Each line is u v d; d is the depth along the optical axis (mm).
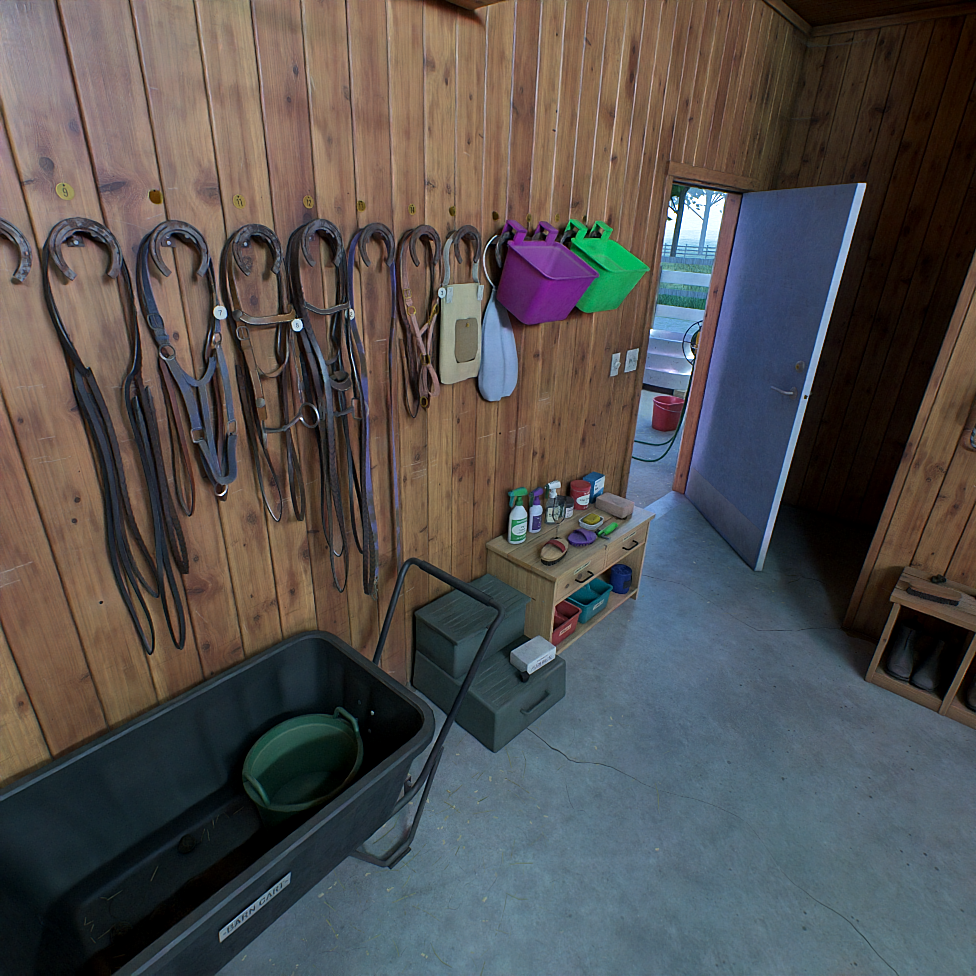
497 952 1595
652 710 2419
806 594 3246
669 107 2625
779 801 2053
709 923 1682
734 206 3604
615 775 2125
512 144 1999
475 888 1746
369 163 1629
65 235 1134
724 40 2793
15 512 1266
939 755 2264
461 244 1968
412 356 1916
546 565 2442
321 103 1482
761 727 2358
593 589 2978
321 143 1513
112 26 1139
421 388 1974
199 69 1267
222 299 1449
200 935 1182
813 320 2885
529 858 1835
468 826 1924
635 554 3046
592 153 2328
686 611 3058
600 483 3010
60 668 1433
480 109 1855
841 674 2663
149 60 1198
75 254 1205
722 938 1648
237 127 1357
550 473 2828
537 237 2134
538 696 2297
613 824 1950
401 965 1558
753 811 2014
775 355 3204
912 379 3597
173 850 1620
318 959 1564
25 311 1174
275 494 1731
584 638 2826
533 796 2034
